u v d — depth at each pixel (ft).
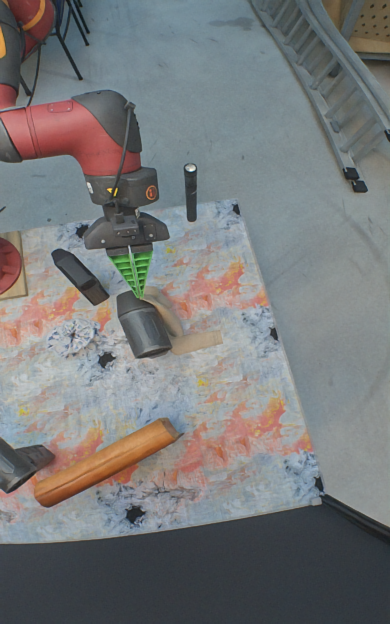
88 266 3.602
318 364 5.833
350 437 5.539
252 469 3.105
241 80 7.388
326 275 6.227
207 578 1.843
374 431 5.558
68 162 6.861
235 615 1.331
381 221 6.487
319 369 5.813
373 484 5.351
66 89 7.381
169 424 2.991
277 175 6.748
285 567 1.823
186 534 2.782
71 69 7.567
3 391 3.291
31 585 1.878
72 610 1.528
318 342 5.926
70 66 7.601
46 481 2.324
